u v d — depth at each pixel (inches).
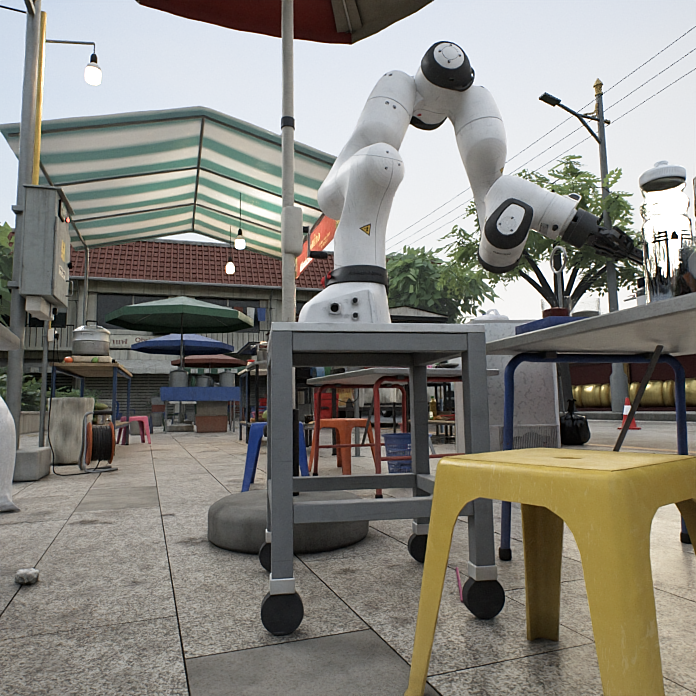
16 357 119.91
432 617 26.24
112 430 132.20
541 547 33.55
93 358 177.80
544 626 33.76
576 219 45.16
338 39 111.26
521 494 23.62
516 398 121.66
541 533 33.51
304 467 95.93
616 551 20.19
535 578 33.58
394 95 46.94
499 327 123.26
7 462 79.52
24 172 124.41
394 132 46.44
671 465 23.88
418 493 50.73
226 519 56.04
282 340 36.52
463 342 38.60
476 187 50.48
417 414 51.55
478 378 38.40
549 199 45.42
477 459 26.19
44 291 117.09
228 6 103.82
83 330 180.29
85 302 241.94
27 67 127.08
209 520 59.05
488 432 38.08
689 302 30.46
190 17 102.83
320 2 105.55
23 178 124.19
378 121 46.03
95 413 133.56
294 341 36.71
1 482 78.88
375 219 43.95
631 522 20.54
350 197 43.62
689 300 30.46
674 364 56.38
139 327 403.20
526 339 45.96
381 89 47.37
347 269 43.61
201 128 164.89
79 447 147.87
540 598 33.74
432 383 266.13
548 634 33.61
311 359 50.61
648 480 22.06
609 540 20.42
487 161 48.23
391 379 87.98
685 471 24.36
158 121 154.56
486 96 48.41
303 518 35.52
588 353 55.09
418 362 50.44
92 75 131.61
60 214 122.83
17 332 120.49
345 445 115.49
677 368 56.45
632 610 19.57
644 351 53.82
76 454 147.45
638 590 19.84
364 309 42.72
